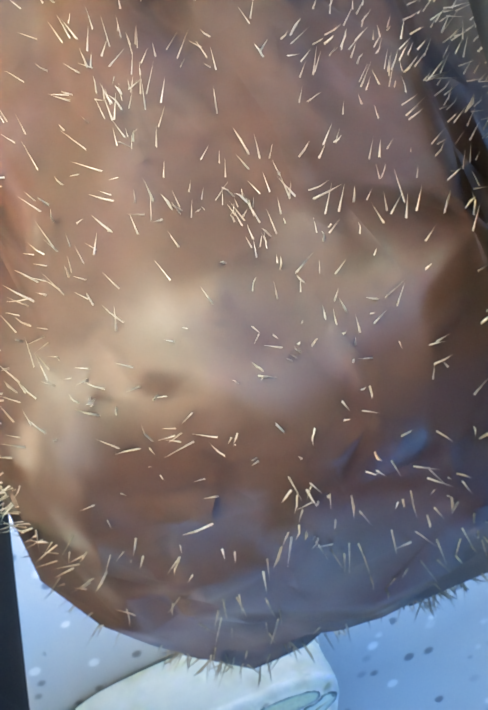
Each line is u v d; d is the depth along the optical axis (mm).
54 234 103
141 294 99
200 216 100
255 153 103
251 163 103
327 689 339
